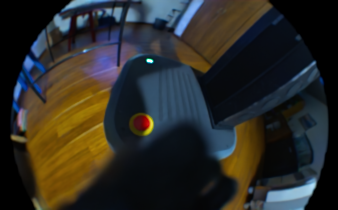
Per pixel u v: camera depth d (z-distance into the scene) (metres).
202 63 1.091
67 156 0.215
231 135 0.281
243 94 0.162
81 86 0.342
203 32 0.945
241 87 0.165
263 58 0.089
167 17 1.304
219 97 0.236
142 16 1.024
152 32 1.063
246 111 0.165
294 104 0.822
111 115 0.153
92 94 0.365
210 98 0.269
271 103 0.121
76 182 0.194
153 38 0.916
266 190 0.371
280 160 0.647
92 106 0.349
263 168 0.933
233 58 0.170
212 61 1.208
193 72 0.333
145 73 0.225
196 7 0.586
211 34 0.884
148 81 0.218
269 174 0.726
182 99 0.239
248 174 0.656
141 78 0.213
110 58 0.496
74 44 0.363
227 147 0.249
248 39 0.102
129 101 0.178
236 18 0.388
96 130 0.326
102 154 0.305
